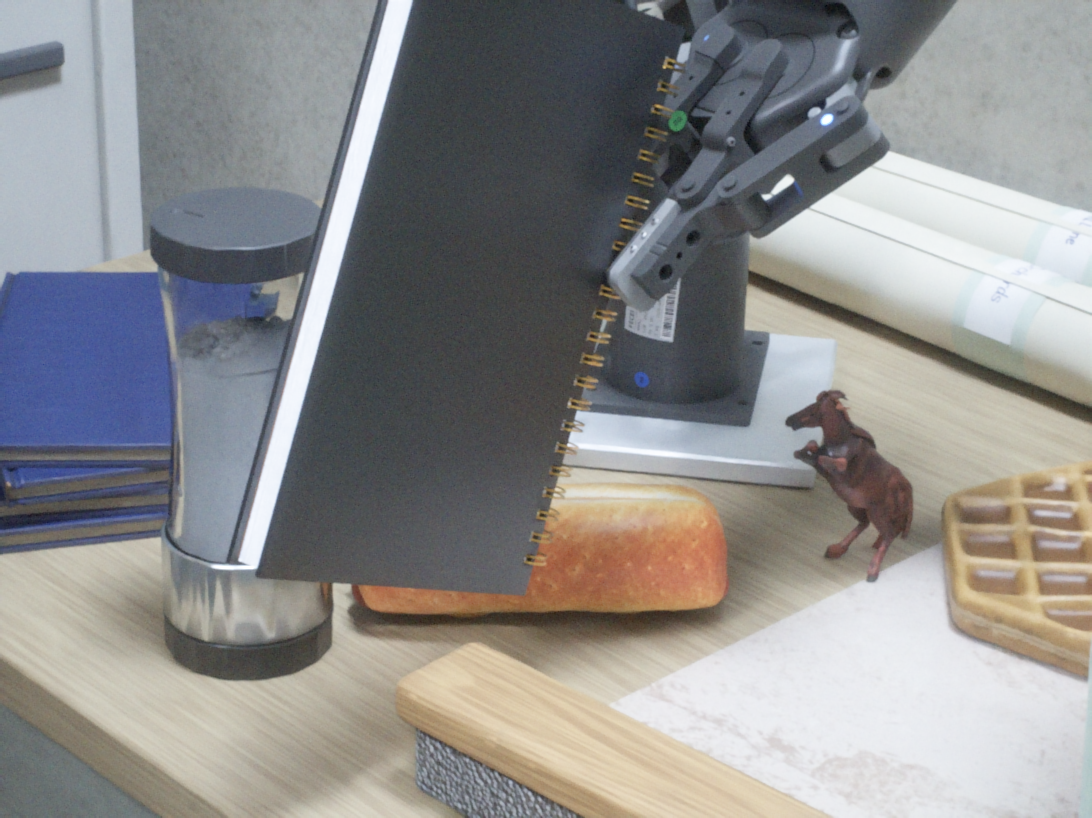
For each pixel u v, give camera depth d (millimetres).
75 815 1040
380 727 981
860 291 1316
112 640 1034
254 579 990
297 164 2044
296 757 961
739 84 959
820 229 1334
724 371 1206
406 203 858
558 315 934
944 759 965
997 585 1057
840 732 980
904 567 1097
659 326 1189
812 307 1355
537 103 894
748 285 1380
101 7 1965
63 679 1006
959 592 1043
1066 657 1016
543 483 954
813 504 1154
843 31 955
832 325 1334
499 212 895
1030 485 1133
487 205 889
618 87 925
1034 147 1515
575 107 910
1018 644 1029
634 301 951
